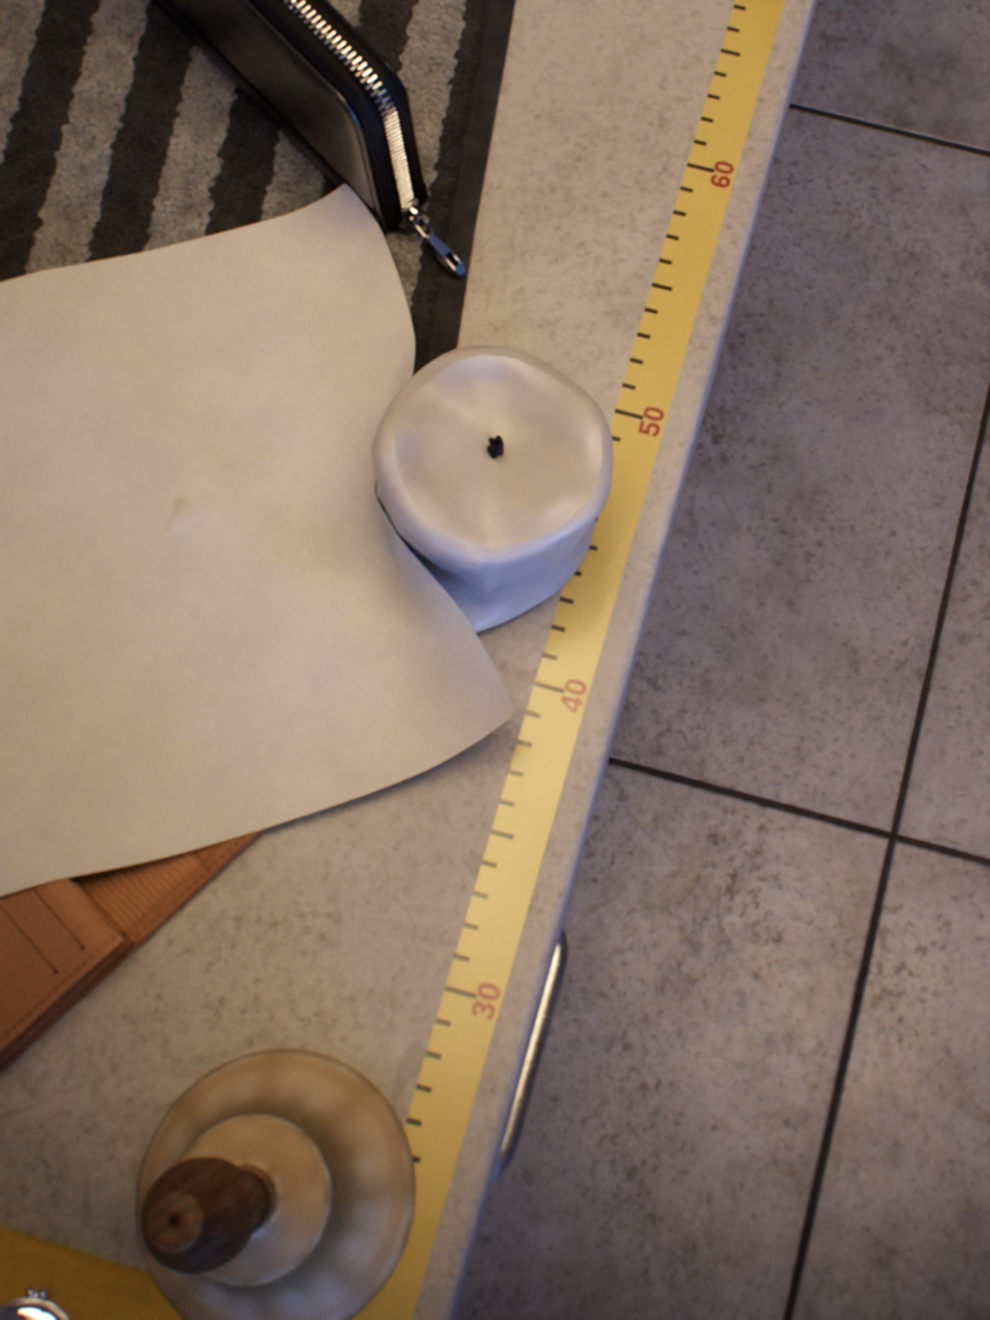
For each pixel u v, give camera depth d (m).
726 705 1.447
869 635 1.469
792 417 1.530
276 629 0.636
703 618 1.470
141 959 0.607
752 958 1.382
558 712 0.638
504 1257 1.309
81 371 0.664
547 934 0.613
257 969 0.607
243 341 0.677
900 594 1.481
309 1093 0.577
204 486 0.651
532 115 0.717
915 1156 1.338
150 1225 0.434
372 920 0.613
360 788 0.618
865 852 1.411
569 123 0.716
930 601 1.479
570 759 0.633
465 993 0.606
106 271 0.682
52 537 0.646
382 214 0.676
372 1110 0.585
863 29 1.658
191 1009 0.602
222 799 0.618
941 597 1.480
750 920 1.392
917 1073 1.357
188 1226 0.435
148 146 0.704
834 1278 1.309
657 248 0.699
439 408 0.601
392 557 0.639
